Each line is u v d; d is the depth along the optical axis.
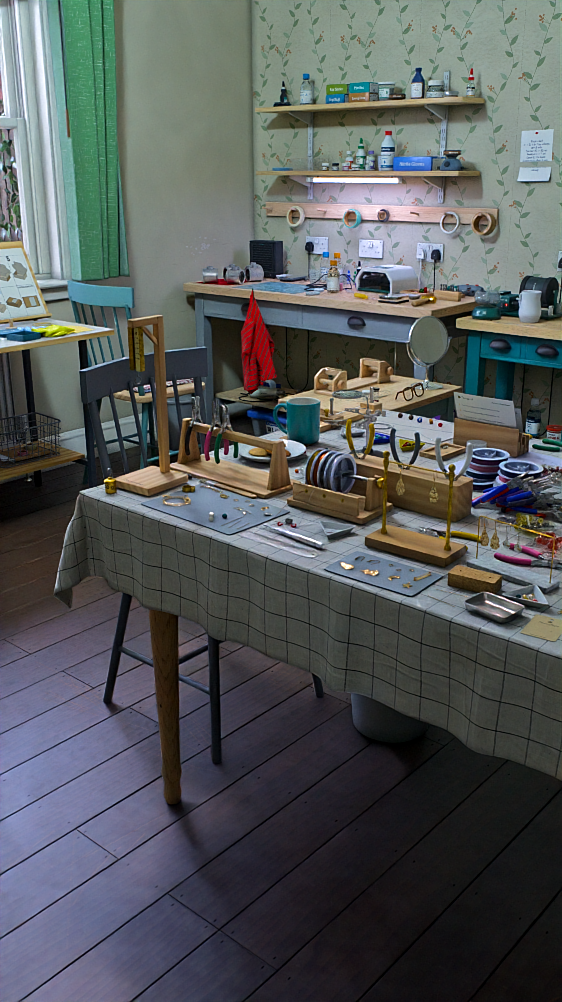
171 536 1.750
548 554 1.595
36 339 3.537
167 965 1.725
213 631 1.713
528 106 4.050
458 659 1.386
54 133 4.160
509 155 4.162
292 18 4.724
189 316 5.016
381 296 4.137
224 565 1.667
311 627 1.572
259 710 2.529
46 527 3.815
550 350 3.813
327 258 4.960
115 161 4.220
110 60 4.088
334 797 2.180
